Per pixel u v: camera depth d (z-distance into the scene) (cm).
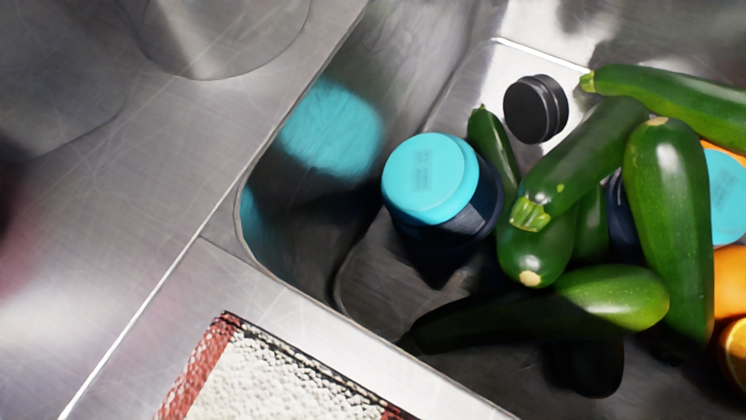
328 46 19.8
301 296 15.5
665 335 32.0
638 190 28.7
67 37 21.0
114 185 17.7
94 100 19.4
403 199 32.0
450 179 30.9
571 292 27.9
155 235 16.7
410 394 14.0
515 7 42.9
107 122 18.9
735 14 33.5
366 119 27.7
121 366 14.9
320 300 30.6
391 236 39.5
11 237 17.0
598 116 31.5
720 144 35.4
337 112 23.1
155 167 17.9
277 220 22.0
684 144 26.6
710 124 34.9
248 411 13.8
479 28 45.2
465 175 30.9
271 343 14.8
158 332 15.3
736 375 30.9
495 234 35.3
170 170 17.8
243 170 17.6
